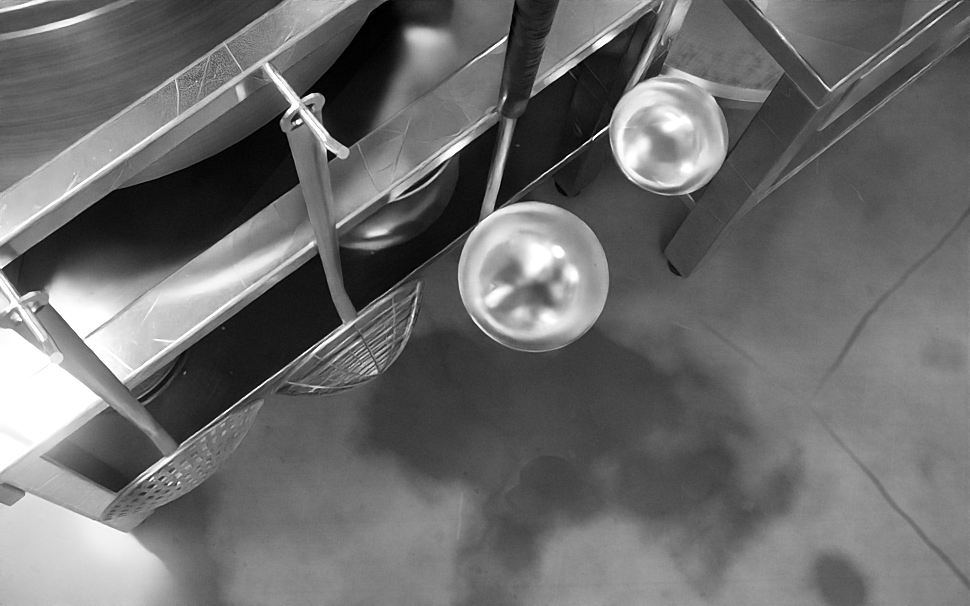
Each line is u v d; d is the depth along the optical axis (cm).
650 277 138.3
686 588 130.9
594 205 139.9
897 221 141.2
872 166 142.5
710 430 134.8
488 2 90.5
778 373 136.6
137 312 71.6
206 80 54.7
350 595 129.1
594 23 77.0
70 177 53.4
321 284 118.8
